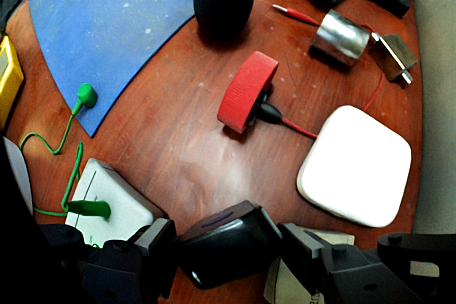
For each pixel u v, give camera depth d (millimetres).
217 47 184
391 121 217
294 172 148
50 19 79
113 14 140
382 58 253
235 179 127
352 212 123
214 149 133
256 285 80
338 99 207
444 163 171
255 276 85
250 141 149
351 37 202
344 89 217
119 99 112
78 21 109
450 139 182
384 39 250
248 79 127
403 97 247
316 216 132
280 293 67
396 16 369
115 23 138
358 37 204
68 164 53
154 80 138
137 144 104
